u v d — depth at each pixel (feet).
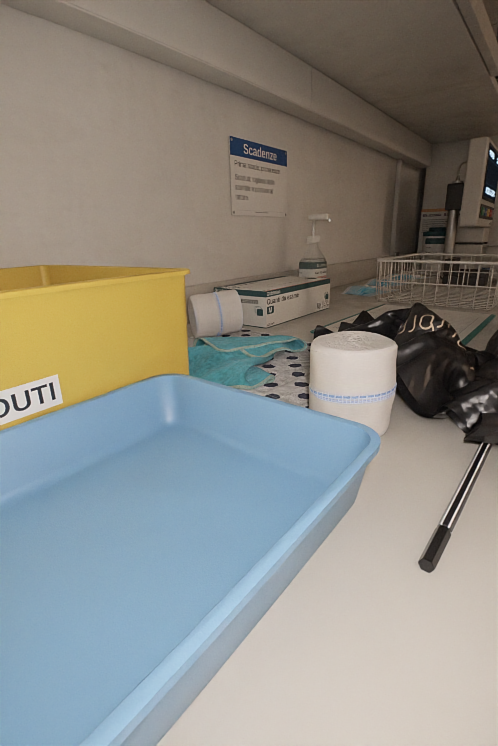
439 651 0.484
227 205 2.588
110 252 1.982
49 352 0.847
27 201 1.628
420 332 1.251
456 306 2.690
